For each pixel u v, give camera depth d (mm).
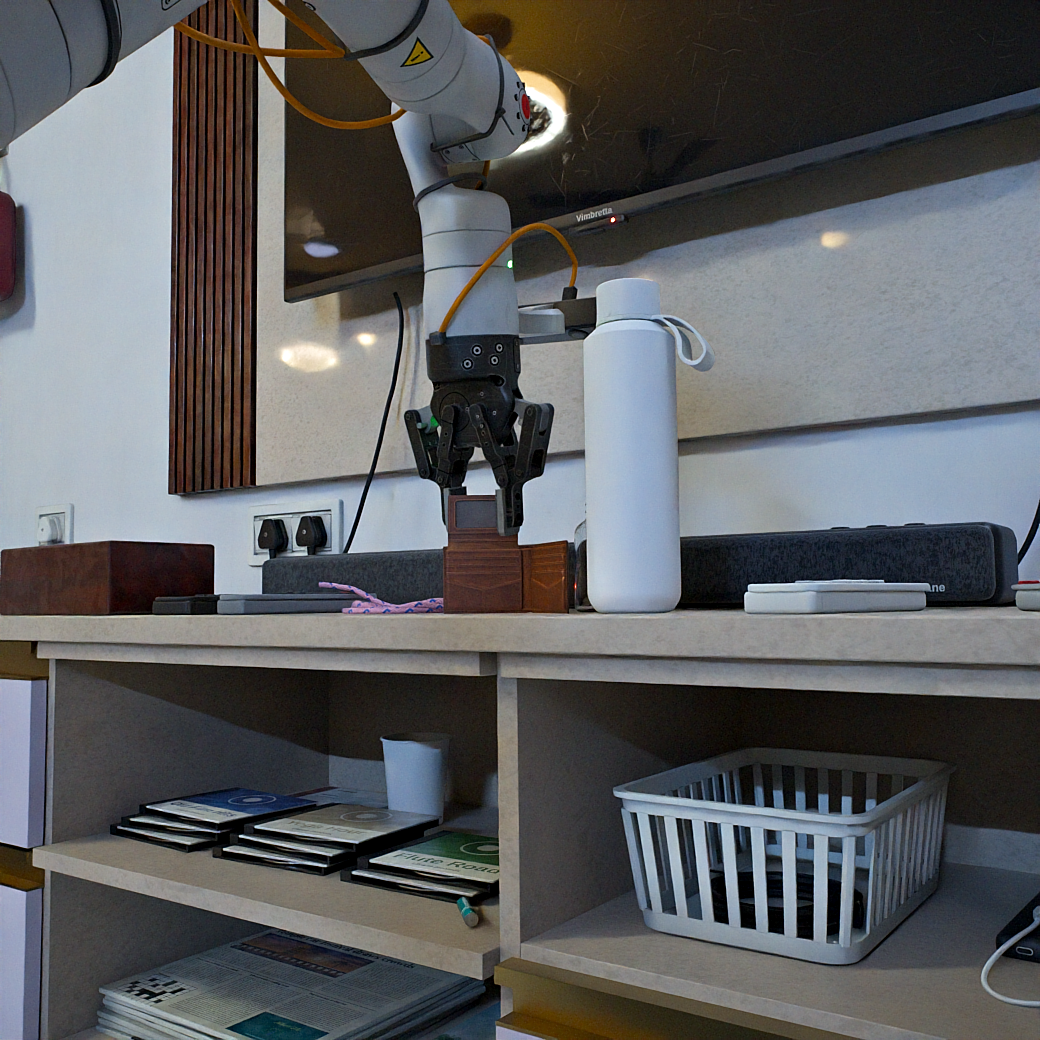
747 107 1001
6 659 1131
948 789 931
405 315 1343
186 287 1608
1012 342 918
